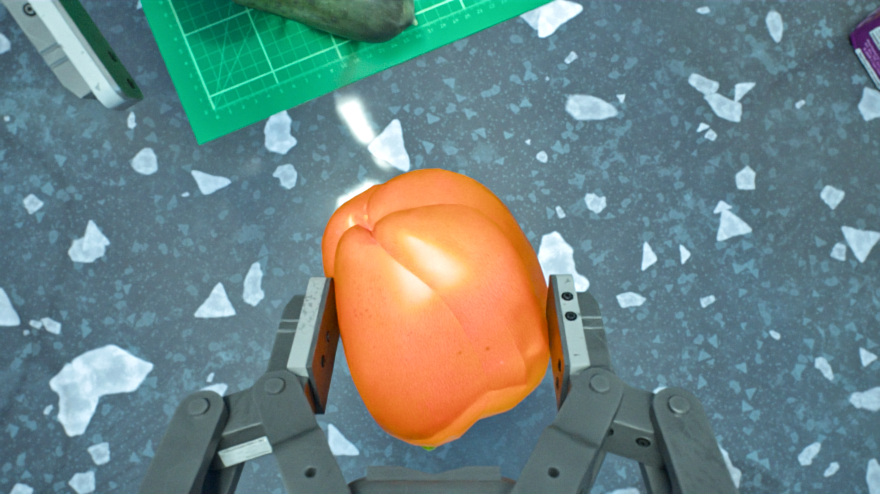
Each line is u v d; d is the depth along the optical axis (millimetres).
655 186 470
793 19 484
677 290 464
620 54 477
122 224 455
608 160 470
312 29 468
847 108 479
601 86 475
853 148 477
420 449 449
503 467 449
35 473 439
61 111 460
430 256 175
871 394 462
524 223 464
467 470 145
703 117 475
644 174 470
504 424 452
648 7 481
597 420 151
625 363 458
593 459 142
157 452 149
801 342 464
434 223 178
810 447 457
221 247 456
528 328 188
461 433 201
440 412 190
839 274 469
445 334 178
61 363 445
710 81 478
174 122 462
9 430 441
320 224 459
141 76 464
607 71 476
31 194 454
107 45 193
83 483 439
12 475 438
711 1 483
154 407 445
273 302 454
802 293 467
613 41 478
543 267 462
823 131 477
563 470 137
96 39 185
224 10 467
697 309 463
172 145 461
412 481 143
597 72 475
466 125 469
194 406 157
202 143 460
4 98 459
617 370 458
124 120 461
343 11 425
